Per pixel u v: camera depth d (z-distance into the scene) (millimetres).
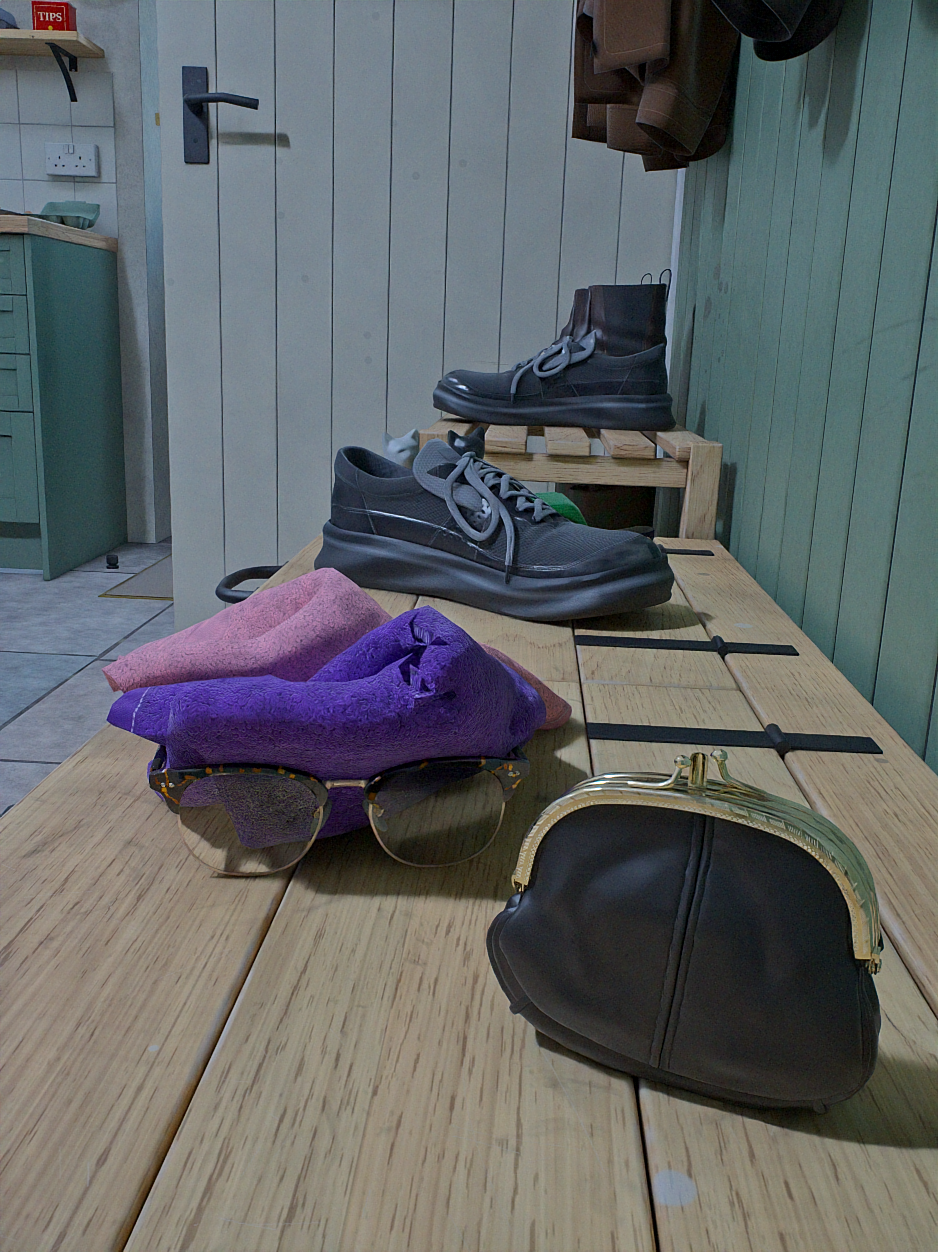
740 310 1245
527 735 450
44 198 3302
